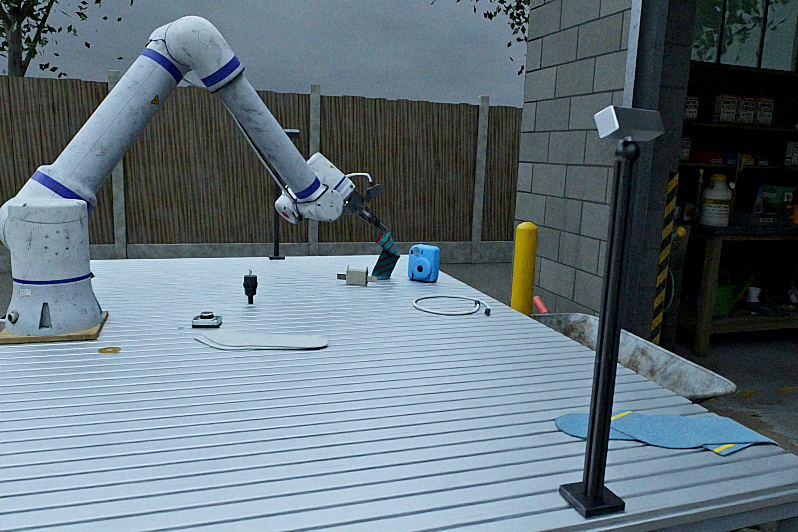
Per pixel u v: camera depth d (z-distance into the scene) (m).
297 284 1.972
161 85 1.595
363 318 1.600
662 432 0.971
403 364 1.267
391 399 1.081
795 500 0.844
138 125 1.583
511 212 7.141
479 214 6.984
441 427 0.978
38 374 1.129
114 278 1.956
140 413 0.984
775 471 0.883
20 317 1.307
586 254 3.469
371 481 0.810
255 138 1.686
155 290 1.817
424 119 6.626
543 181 3.901
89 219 5.824
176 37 1.516
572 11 3.554
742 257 4.700
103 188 5.815
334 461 0.857
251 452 0.874
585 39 3.437
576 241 3.561
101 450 0.860
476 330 1.529
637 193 3.019
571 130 3.592
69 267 1.334
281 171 1.750
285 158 1.724
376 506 0.752
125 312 1.568
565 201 3.664
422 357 1.320
